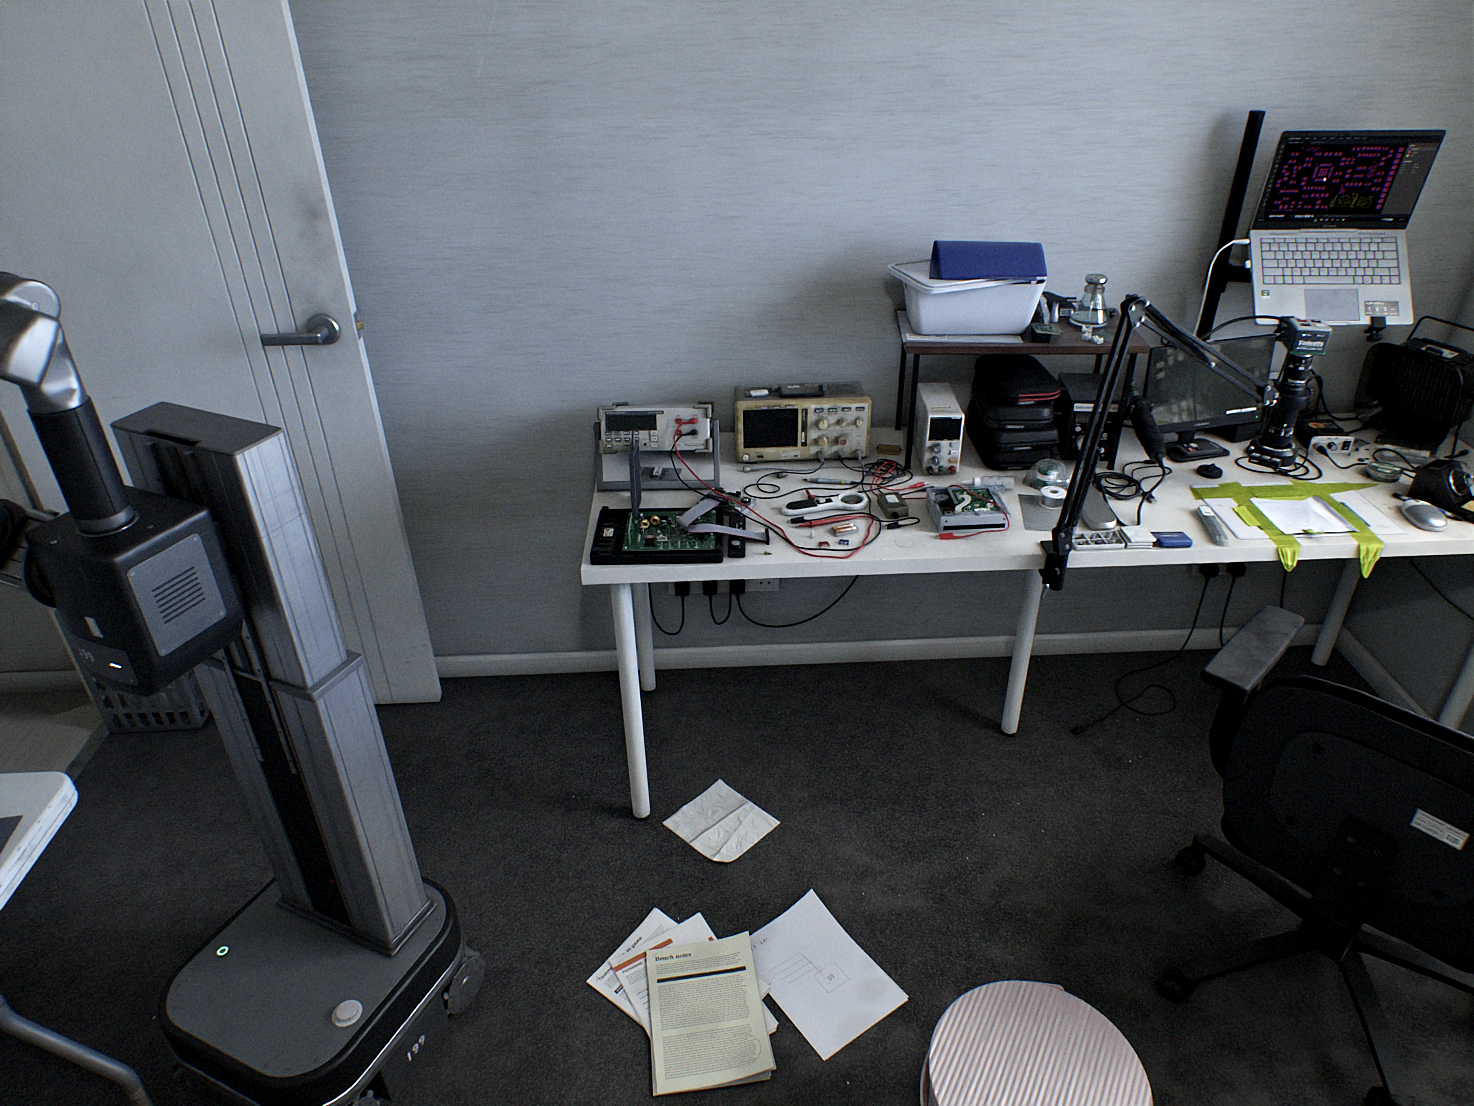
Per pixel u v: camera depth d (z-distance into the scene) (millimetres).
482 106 2031
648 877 2182
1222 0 1985
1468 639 2357
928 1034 1861
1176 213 2203
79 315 2094
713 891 2147
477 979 1925
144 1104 1637
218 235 2020
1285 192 2061
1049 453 2199
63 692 2755
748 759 2491
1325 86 2078
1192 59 2040
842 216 2177
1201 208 2200
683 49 1991
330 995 1675
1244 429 2296
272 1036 1614
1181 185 2172
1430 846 1379
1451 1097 1747
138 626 1218
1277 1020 1875
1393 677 2622
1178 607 2779
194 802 2393
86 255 2030
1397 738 1343
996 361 2264
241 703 1531
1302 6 1997
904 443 2338
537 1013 1909
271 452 1299
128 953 2036
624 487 2144
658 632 2750
